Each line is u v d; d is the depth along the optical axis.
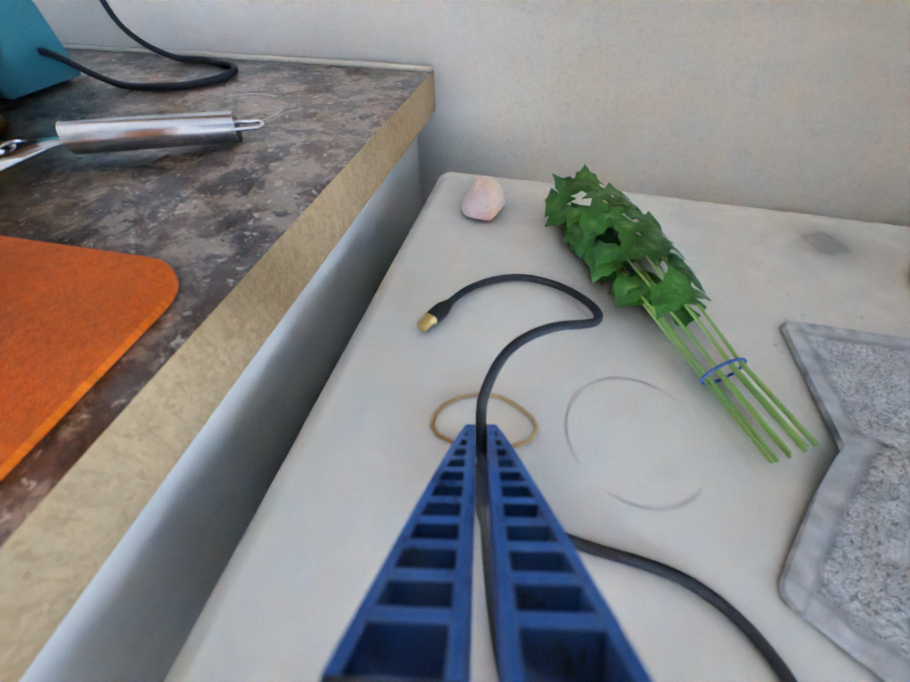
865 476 0.158
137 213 0.208
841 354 0.211
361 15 0.356
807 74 0.312
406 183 0.408
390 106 0.311
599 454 0.179
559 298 0.248
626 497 0.166
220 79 0.354
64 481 0.114
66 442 0.121
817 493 0.162
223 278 0.172
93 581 0.146
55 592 0.117
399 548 0.080
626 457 0.178
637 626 0.136
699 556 0.151
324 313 0.286
